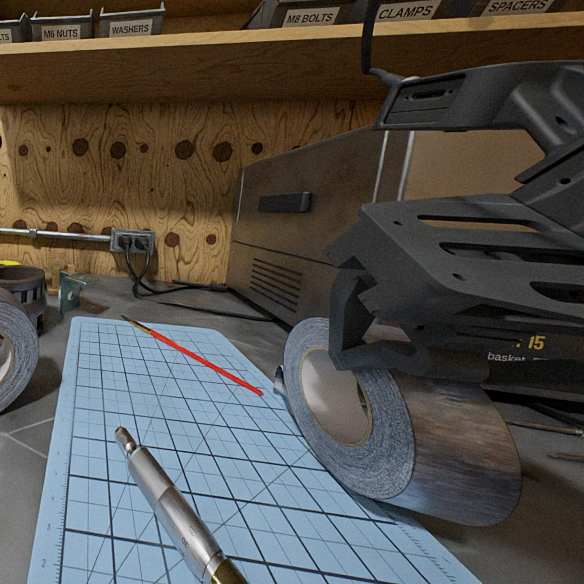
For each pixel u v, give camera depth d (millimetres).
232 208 561
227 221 565
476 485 108
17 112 622
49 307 400
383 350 111
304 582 110
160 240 594
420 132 217
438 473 111
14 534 122
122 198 599
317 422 171
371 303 92
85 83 497
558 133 88
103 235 596
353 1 336
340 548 122
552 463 176
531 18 302
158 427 185
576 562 123
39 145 621
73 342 295
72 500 136
